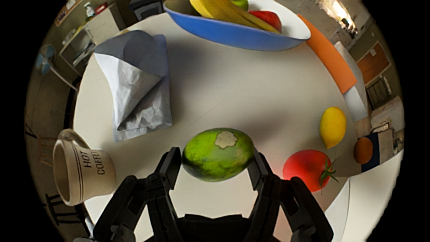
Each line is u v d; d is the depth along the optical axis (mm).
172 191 130
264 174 76
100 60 92
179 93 169
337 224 65
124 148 140
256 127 161
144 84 127
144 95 142
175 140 150
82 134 135
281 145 156
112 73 103
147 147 144
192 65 186
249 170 101
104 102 158
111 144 139
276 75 193
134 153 140
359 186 51
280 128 163
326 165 77
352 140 170
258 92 178
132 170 132
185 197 129
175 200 127
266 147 154
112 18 521
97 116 149
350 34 993
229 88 176
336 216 76
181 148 147
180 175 137
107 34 648
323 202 77
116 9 527
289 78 195
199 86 174
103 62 95
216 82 178
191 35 214
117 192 50
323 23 905
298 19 143
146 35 149
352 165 149
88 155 85
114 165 131
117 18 610
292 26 164
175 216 56
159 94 150
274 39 101
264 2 180
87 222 126
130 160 136
